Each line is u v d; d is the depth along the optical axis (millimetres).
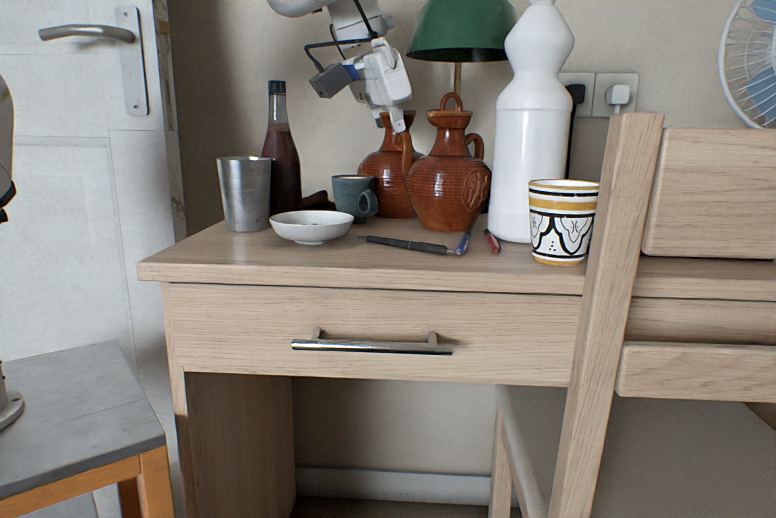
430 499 1248
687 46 972
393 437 1224
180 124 1067
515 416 806
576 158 1036
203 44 1024
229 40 1019
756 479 667
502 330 567
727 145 386
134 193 925
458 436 1213
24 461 536
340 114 1042
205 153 1079
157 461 590
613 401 852
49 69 897
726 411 827
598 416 479
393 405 1202
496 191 677
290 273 554
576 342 482
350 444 1236
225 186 708
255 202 715
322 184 1081
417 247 625
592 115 1006
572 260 565
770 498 633
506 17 700
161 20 853
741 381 450
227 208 719
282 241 670
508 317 562
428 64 1008
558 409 826
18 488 511
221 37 1018
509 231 668
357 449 1238
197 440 672
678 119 1006
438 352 531
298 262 570
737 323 549
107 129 904
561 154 647
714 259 607
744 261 601
